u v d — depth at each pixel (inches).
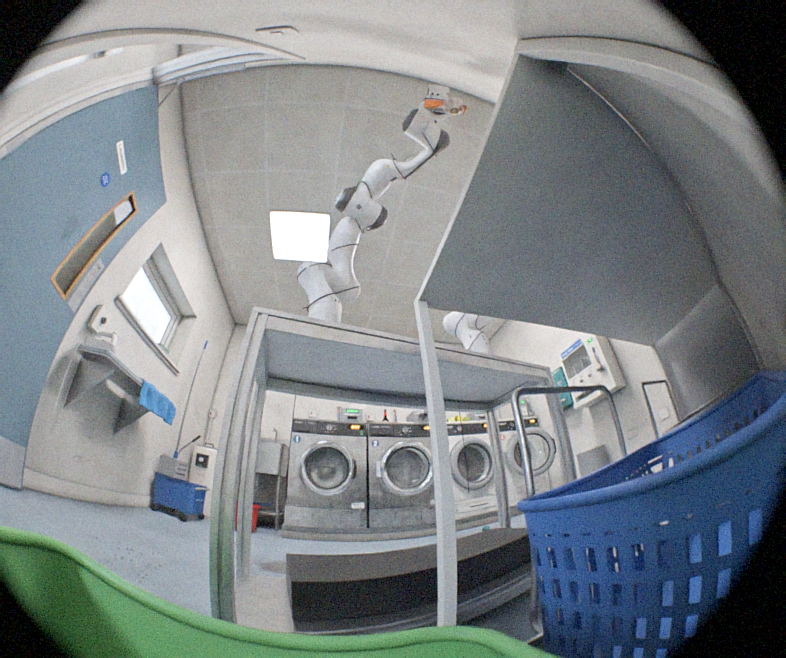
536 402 104.26
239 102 46.64
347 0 5.20
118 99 15.80
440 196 77.98
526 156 11.51
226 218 81.22
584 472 58.00
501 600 12.56
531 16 2.70
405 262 103.63
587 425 71.59
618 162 9.49
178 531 37.71
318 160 67.04
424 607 13.04
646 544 2.88
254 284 111.65
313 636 3.67
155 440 60.07
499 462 36.64
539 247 17.49
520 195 13.97
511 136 10.61
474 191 14.23
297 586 12.37
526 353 116.43
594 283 20.15
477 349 38.40
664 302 21.09
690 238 11.43
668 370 28.08
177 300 81.41
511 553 18.11
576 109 7.70
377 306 126.86
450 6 4.37
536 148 10.87
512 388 37.85
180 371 77.34
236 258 98.00
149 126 29.56
